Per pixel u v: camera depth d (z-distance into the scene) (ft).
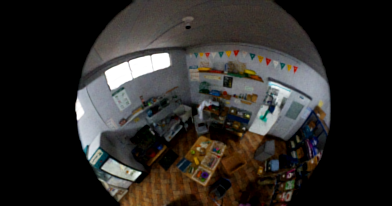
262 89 5.353
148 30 1.339
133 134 4.411
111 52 0.997
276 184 1.593
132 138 4.005
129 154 3.851
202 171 3.570
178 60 6.790
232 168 5.206
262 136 7.506
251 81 5.603
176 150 7.057
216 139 8.155
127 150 3.720
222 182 4.019
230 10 0.814
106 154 1.172
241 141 7.546
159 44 3.547
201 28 2.290
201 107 6.667
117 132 3.005
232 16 1.112
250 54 4.318
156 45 3.535
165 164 5.571
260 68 4.536
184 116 7.975
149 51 3.807
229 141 7.771
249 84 5.854
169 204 2.165
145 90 4.871
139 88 4.340
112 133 2.573
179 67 7.288
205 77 7.846
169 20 1.205
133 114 4.144
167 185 3.794
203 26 2.080
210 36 3.538
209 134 8.796
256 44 3.526
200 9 0.878
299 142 3.132
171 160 6.031
